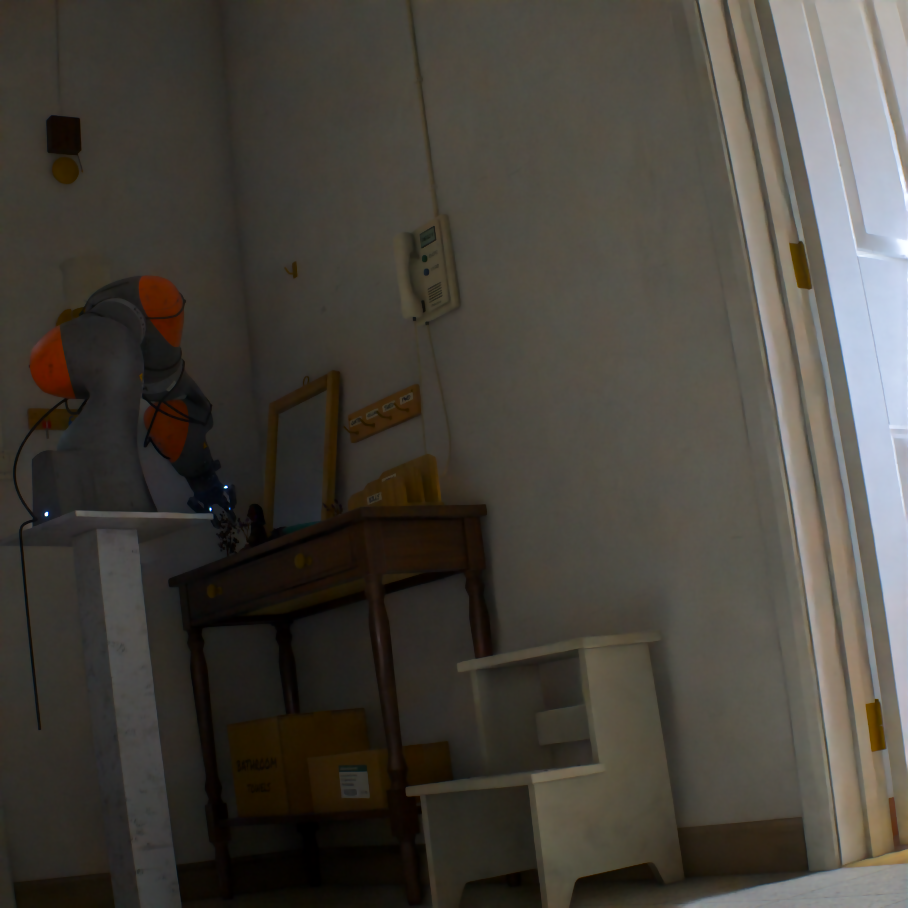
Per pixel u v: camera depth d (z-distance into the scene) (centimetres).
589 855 284.6
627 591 319.2
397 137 388.9
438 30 375.5
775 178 301.6
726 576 296.9
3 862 367.6
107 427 320.9
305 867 416.0
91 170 431.0
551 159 340.6
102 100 438.1
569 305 335.3
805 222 302.6
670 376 310.2
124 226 433.2
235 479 435.0
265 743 376.2
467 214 364.9
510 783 282.6
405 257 374.1
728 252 295.4
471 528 352.3
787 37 310.4
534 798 280.3
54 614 394.5
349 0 408.6
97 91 437.8
